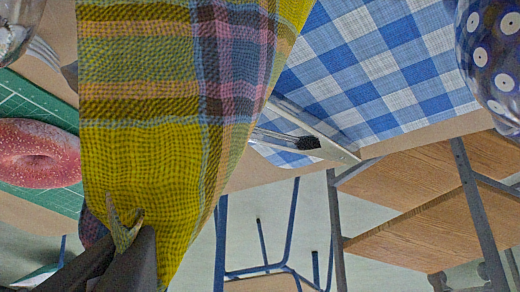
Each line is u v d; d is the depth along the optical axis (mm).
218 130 107
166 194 97
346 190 1497
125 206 98
